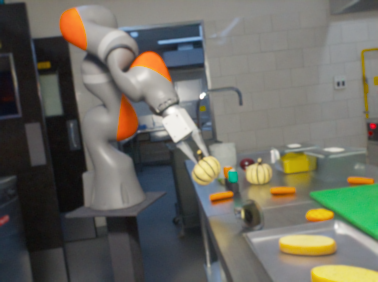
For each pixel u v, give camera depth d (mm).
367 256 651
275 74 3784
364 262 630
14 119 2488
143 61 1135
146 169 7919
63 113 3531
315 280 564
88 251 3329
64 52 3490
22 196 2534
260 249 739
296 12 3752
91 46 1252
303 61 3801
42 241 2570
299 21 3763
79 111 3637
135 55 1252
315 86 3832
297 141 3862
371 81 3882
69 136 3555
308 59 3803
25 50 2459
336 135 3895
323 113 3863
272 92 3796
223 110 3765
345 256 661
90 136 1481
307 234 788
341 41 3819
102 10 1337
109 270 2853
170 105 1142
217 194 1179
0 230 2018
